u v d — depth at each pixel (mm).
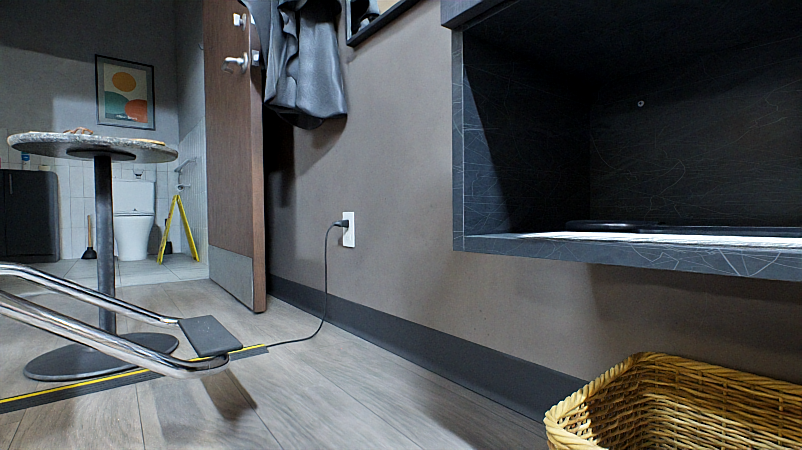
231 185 1737
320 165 1394
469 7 380
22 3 3440
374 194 1113
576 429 366
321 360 990
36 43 3500
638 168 543
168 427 680
